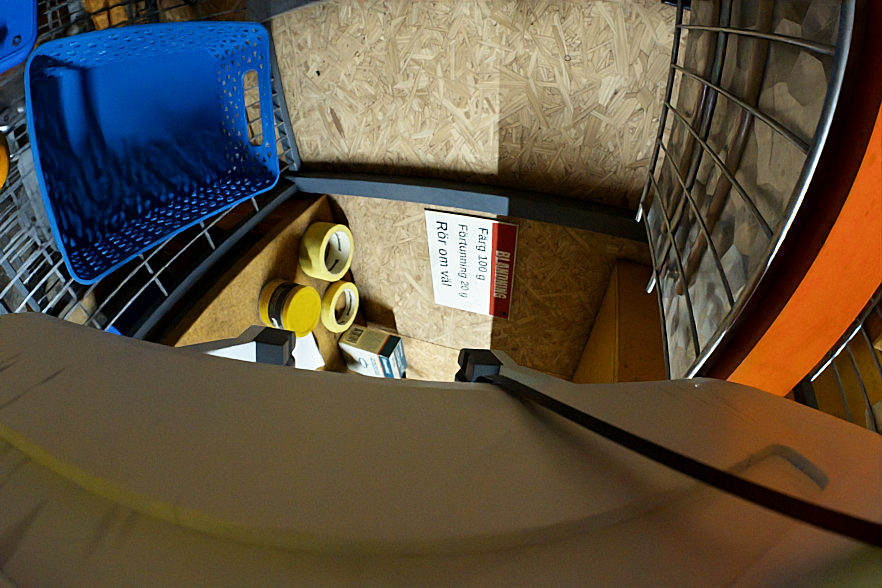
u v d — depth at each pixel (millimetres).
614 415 54
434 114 421
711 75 101
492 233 517
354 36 369
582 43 299
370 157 501
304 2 303
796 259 58
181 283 364
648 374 325
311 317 505
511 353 711
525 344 675
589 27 283
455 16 321
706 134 104
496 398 56
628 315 387
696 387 70
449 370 844
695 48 115
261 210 483
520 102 373
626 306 398
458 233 539
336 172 528
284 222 510
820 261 50
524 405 55
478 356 105
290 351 95
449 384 60
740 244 83
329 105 456
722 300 91
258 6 314
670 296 143
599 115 349
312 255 530
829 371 273
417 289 674
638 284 425
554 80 340
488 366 99
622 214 398
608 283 506
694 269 119
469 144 436
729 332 85
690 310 105
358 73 407
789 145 54
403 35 354
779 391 92
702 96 111
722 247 95
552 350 660
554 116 371
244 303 441
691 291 119
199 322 365
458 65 364
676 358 121
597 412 54
